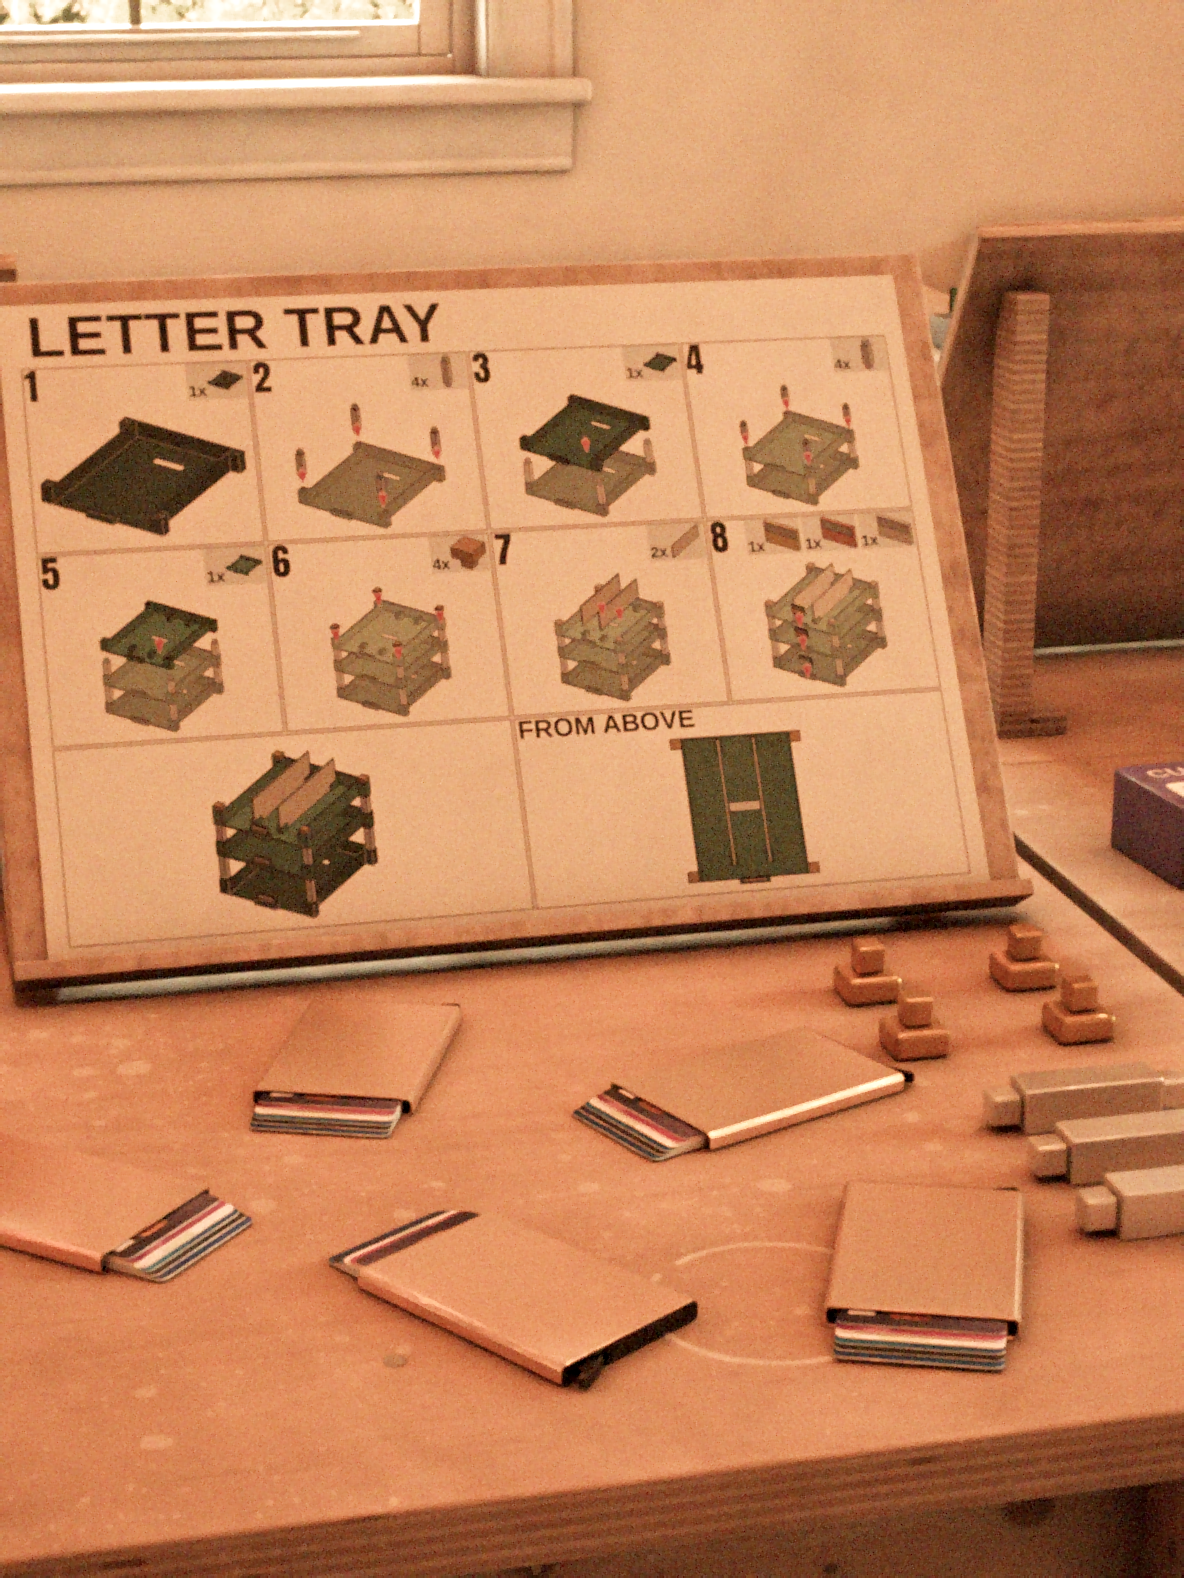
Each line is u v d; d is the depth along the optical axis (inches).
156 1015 46.78
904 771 51.16
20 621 48.78
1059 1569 38.63
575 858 49.57
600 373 52.01
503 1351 35.76
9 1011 46.97
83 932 47.60
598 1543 33.24
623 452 51.70
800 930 50.46
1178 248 59.58
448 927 48.28
